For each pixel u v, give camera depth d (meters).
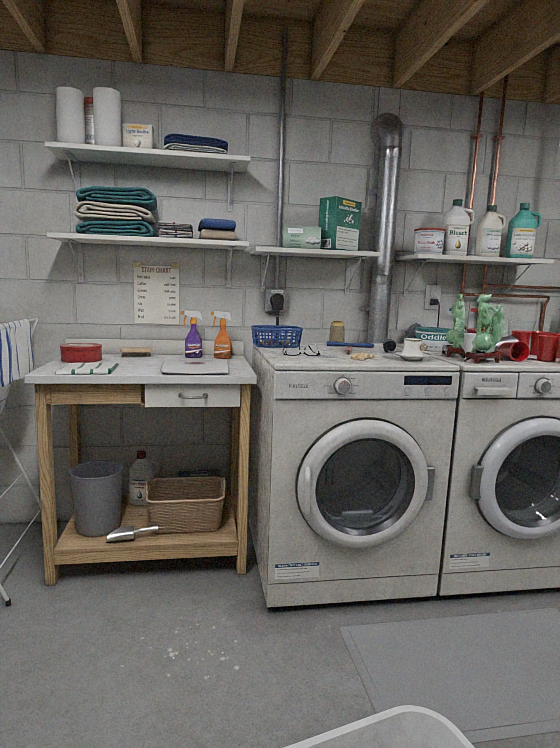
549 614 1.894
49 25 2.114
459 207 2.349
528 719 1.422
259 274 2.440
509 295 2.598
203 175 2.321
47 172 2.216
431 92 2.406
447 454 1.840
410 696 1.489
